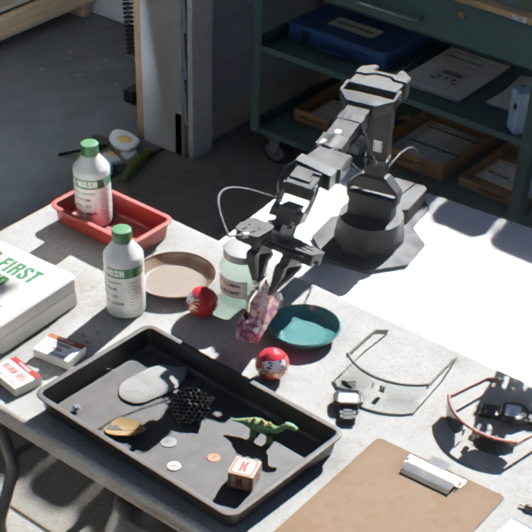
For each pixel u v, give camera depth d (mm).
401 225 2559
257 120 3928
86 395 2130
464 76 3637
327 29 3747
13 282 2267
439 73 3647
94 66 4544
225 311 2327
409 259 2563
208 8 3733
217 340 2260
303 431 2068
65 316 2304
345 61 3714
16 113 4263
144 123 4093
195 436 2057
